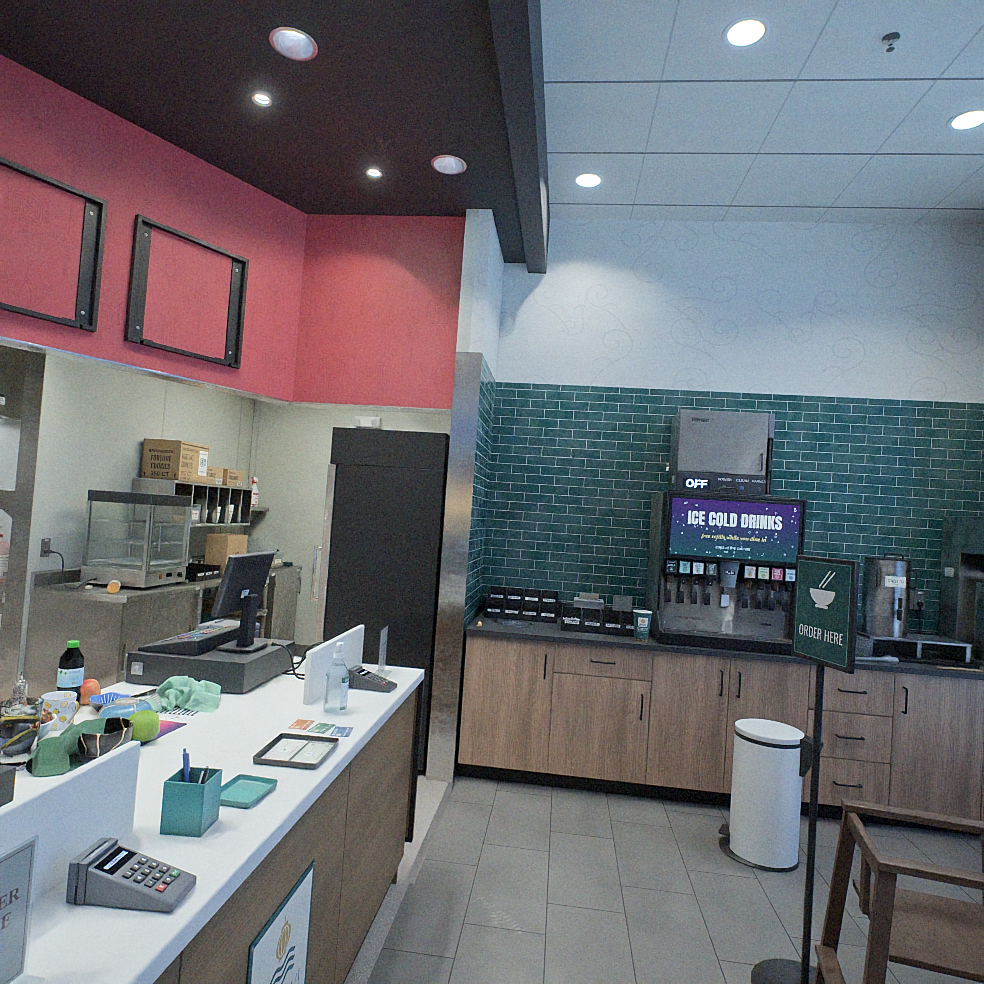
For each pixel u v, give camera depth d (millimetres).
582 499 4506
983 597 3753
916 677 3501
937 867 1592
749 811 3045
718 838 3272
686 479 4053
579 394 4537
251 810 1381
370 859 2174
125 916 1009
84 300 3045
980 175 3718
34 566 4030
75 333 3027
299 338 4045
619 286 4535
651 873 2897
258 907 1329
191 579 4815
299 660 2730
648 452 4468
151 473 4932
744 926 2553
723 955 2370
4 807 974
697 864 3003
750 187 4014
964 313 4277
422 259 3977
